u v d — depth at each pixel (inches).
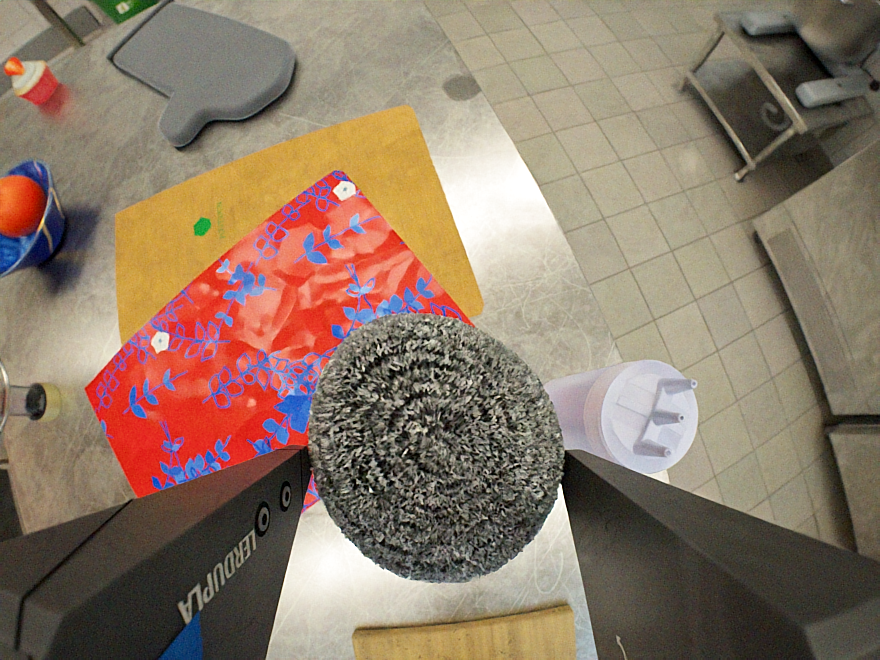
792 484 45.41
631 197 53.22
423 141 15.23
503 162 15.09
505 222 14.62
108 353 13.82
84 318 14.11
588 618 12.00
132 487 12.74
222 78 15.19
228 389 13.34
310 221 14.44
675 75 57.93
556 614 11.62
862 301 34.53
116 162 15.51
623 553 2.82
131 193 15.15
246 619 2.65
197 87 15.14
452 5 60.62
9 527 37.86
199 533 2.20
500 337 13.85
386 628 12.03
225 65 15.34
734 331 49.61
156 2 51.30
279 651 11.79
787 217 42.04
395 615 12.12
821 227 37.20
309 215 14.48
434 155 15.16
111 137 15.82
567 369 13.63
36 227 13.90
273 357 13.54
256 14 17.08
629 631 2.49
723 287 50.78
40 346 13.89
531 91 56.63
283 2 17.20
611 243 51.91
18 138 16.22
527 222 14.62
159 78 15.38
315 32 16.64
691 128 55.76
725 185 53.84
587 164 54.16
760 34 40.68
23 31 47.05
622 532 2.89
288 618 12.06
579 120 55.63
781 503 44.97
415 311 13.89
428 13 16.78
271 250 14.25
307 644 11.87
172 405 13.23
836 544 43.27
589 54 58.39
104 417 13.28
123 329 13.82
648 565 2.41
